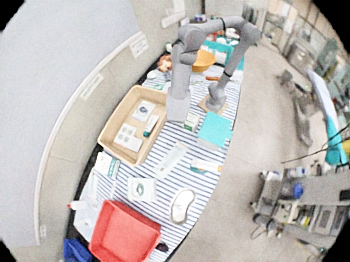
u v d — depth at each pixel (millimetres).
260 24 1529
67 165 482
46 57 166
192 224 433
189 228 427
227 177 1212
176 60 285
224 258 777
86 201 537
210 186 489
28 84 145
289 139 1168
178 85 332
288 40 1244
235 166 1239
